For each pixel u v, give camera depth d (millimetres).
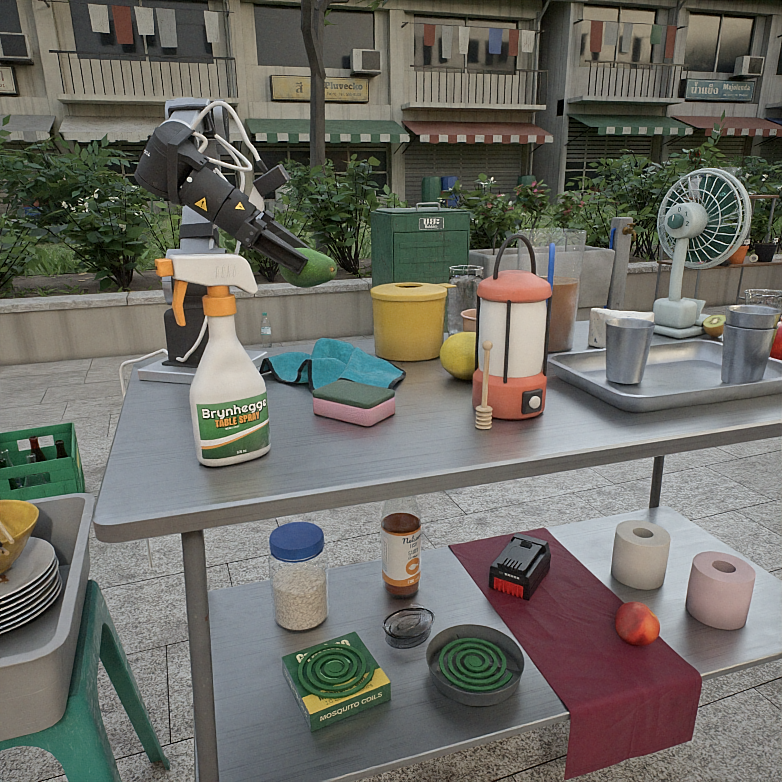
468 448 720
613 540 1377
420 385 945
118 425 805
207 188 826
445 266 3828
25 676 679
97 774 791
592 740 962
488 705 945
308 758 865
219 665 1035
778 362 934
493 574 1200
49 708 709
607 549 1344
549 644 1069
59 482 1958
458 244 3809
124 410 858
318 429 782
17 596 845
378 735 900
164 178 820
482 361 808
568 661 1031
